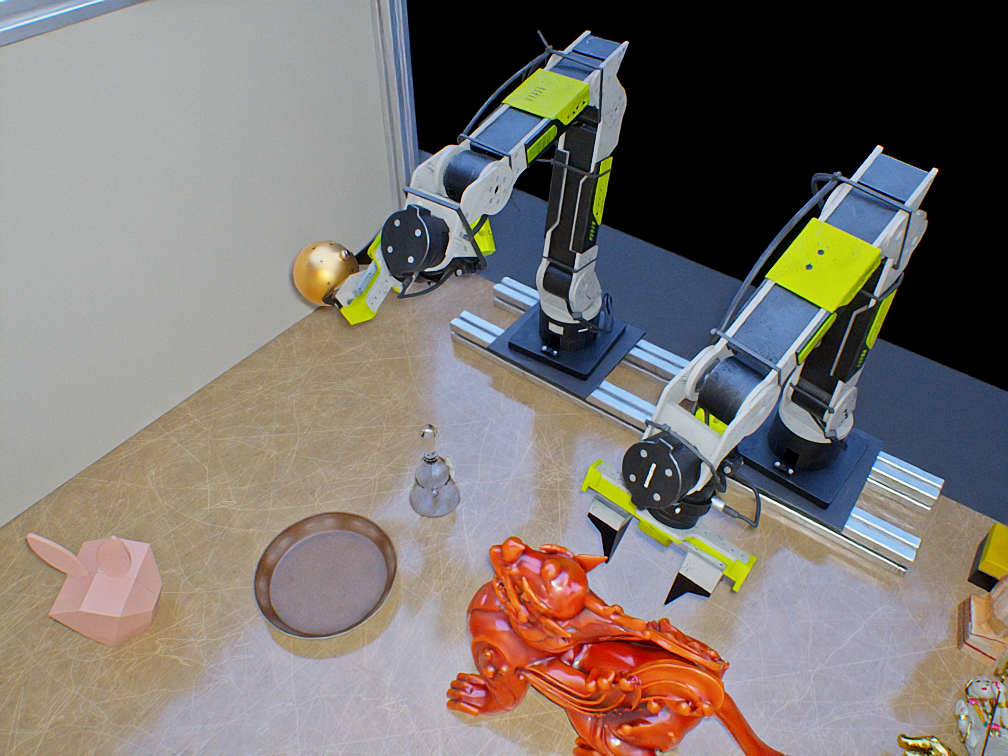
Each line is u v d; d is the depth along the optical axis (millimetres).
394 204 1364
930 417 2249
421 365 1222
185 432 1110
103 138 880
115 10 792
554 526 1002
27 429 957
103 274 954
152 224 982
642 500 667
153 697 829
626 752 732
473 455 1088
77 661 856
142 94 896
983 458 2136
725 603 924
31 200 841
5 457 948
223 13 937
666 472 644
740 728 731
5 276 853
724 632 896
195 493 1031
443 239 756
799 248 691
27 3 720
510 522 1005
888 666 868
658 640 728
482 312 1322
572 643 735
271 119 1068
